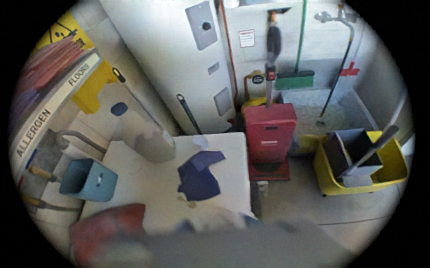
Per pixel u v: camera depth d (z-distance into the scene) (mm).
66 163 544
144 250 78
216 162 538
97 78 645
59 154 519
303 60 1222
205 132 1293
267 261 63
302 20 889
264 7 750
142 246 83
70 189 478
